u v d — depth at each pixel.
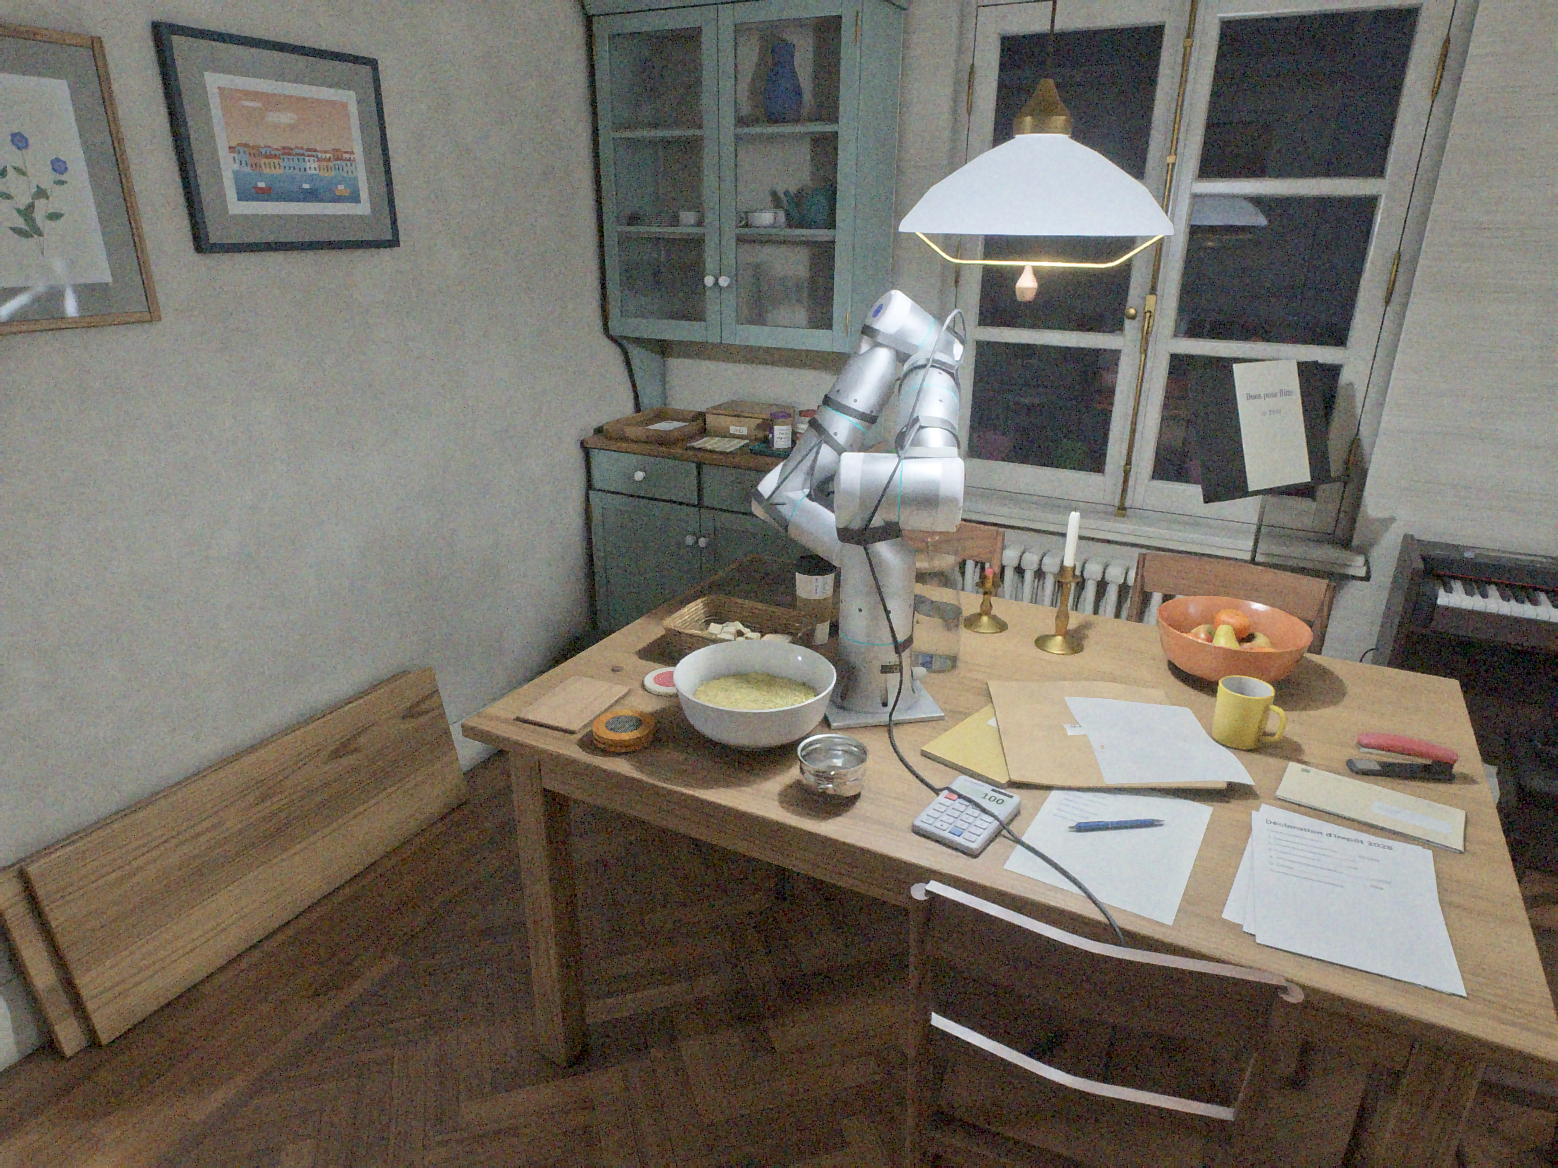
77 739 1.905
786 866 1.457
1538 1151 1.739
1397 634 2.302
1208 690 1.759
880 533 1.548
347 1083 1.851
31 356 1.720
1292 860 1.290
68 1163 1.691
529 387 2.862
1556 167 2.155
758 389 3.214
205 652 2.109
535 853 1.721
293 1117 1.781
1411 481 2.473
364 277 2.297
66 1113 1.785
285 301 2.130
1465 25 2.194
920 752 1.546
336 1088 1.841
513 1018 2.004
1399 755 1.486
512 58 2.582
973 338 2.927
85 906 1.895
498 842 2.563
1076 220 1.254
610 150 2.864
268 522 2.188
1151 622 2.759
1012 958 1.019
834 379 3.078
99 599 1.895
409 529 2.554
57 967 1.878
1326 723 1.648
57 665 1.848
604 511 3.141
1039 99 1.355
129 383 1.874
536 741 1.568
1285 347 2.559
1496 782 2.596
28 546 1.769
